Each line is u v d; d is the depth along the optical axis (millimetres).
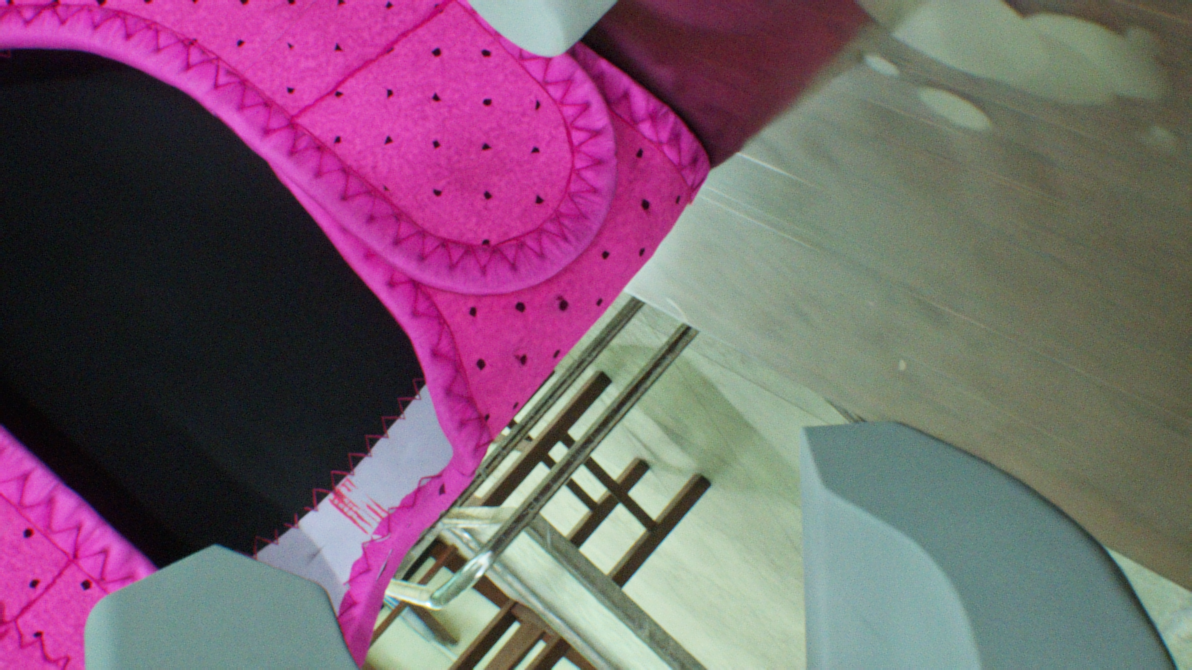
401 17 423
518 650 4885
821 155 393
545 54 273
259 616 189
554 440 4702
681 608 6671
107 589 387
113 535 388
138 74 456
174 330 439
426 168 414
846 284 441
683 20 389
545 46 271
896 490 200
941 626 181
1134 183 312
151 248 445
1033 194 340
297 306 442
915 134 355
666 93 427
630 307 2691
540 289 418
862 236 412
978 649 166
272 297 442
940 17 313
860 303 444
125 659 186
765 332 511
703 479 4857
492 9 274
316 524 432
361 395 438
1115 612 170
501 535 2071
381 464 435
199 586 200
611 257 425
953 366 433
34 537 388
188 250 445
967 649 169
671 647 2114
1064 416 410
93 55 456
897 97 348
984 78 320
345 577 426
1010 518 190
